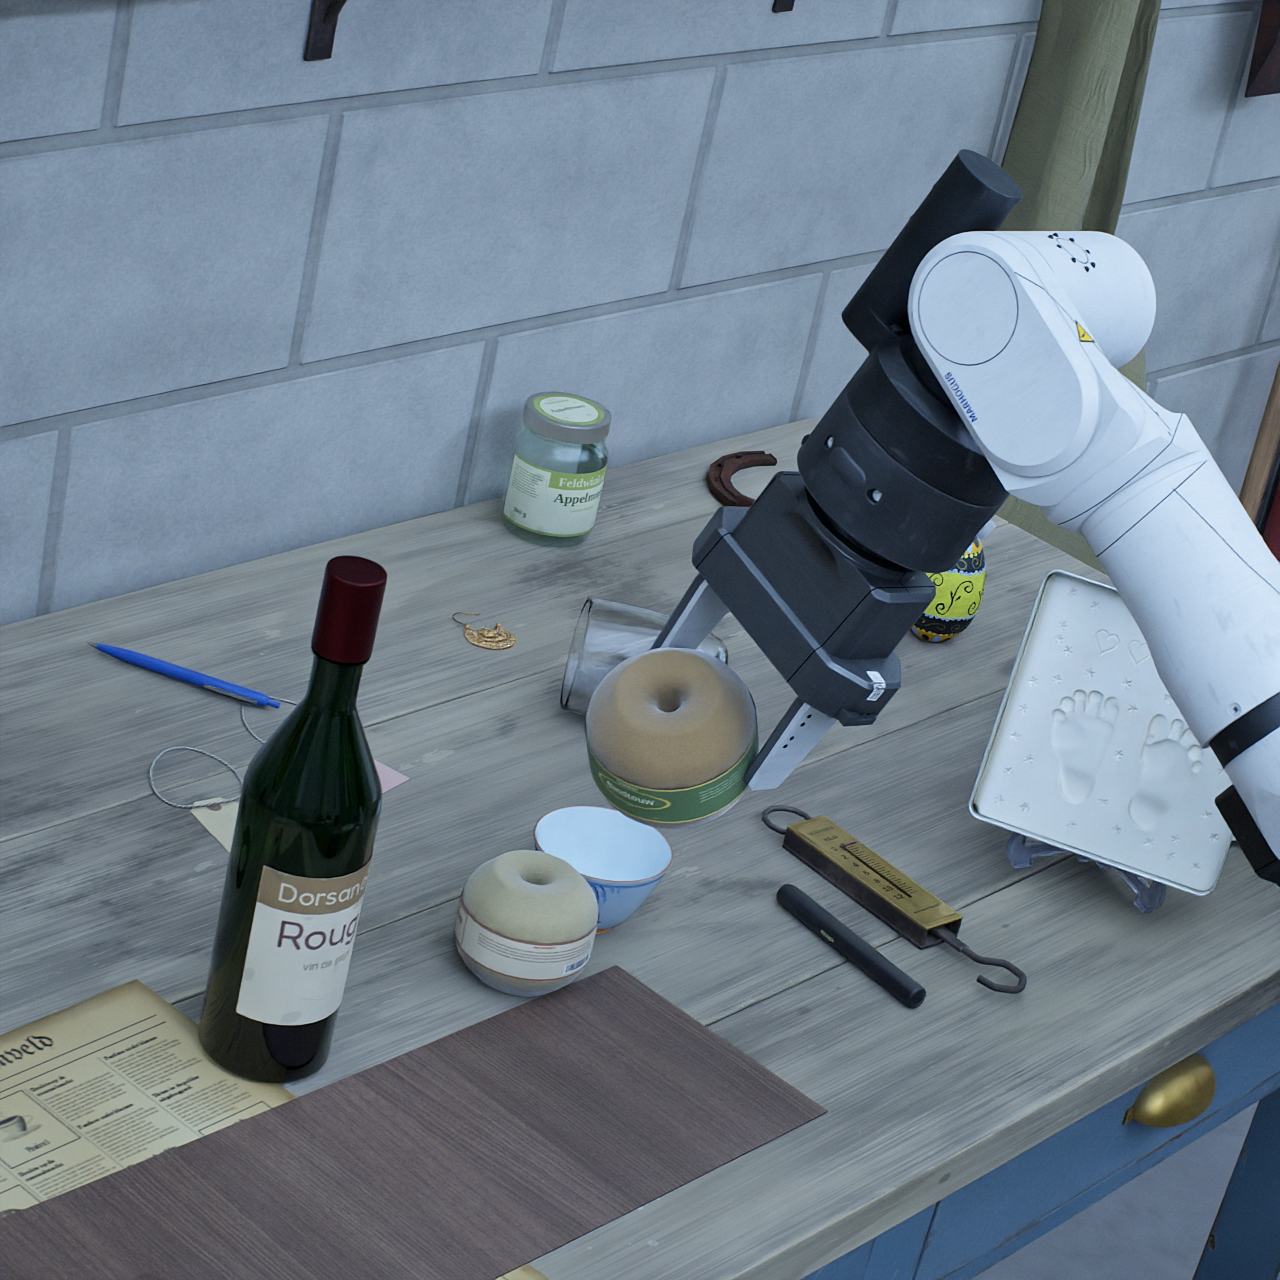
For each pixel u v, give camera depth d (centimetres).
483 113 216.7
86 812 184.5
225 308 206.4
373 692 205.1
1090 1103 182.2
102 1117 158.1
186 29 192.1
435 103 212.6
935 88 256.8
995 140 267.6
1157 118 286.2
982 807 199.3
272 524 219.9
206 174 199.4
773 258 250.6
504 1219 157.2
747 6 233.1
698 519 240.3
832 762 209.2
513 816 194.3
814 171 249.3
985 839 203.8
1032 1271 304.1
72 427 200.9
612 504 239.6
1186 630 126.7
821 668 137.3
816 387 263.9
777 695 216.4
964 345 128.7
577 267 232.4
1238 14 289.0
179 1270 148.2
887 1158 169.1
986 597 238.1
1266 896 204.3
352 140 208.1
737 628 224.6
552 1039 172.8
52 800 184.8
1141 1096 197.1
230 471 214.1
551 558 228.8
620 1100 168.8
